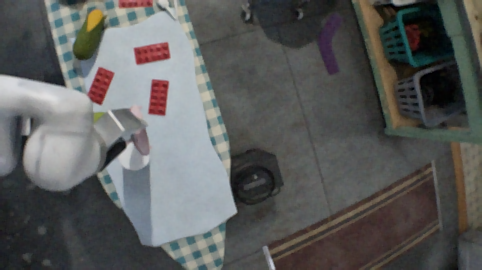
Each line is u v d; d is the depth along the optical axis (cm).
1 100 32.7
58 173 35.6
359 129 213.5
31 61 156.9
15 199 158.2
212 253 99.7
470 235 244.7
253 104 192.6
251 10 179.9
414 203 231.8
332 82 205.9
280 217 201.8
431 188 236.1
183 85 94.2
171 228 95.7
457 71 209.7
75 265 169.5
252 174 163.3
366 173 217.3
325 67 203.9
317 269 211.5
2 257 155.9
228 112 188.9
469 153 248.4
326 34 202.3
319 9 200.6
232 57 187.5
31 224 161.4
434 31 202.5
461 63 140.8
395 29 197.1
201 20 181.3
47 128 35.2
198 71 95.2
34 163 35.0
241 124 191.4
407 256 235.0
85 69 86.3
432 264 245.2
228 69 187.3
